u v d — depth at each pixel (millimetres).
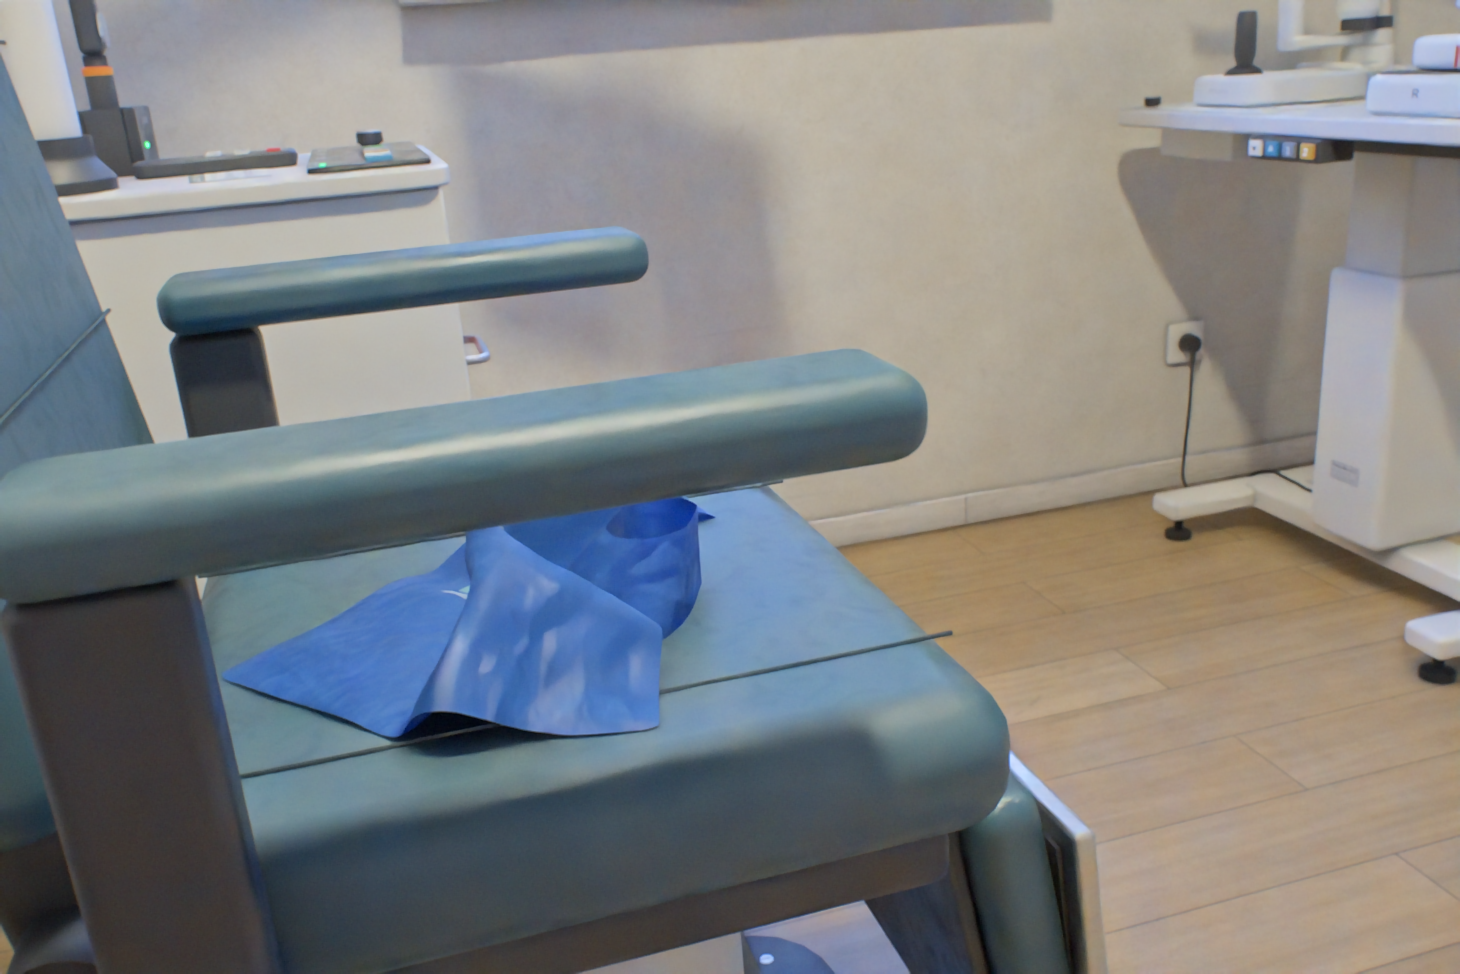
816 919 1380
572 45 2003
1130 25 2266
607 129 2056
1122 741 1679
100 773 513
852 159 2190
